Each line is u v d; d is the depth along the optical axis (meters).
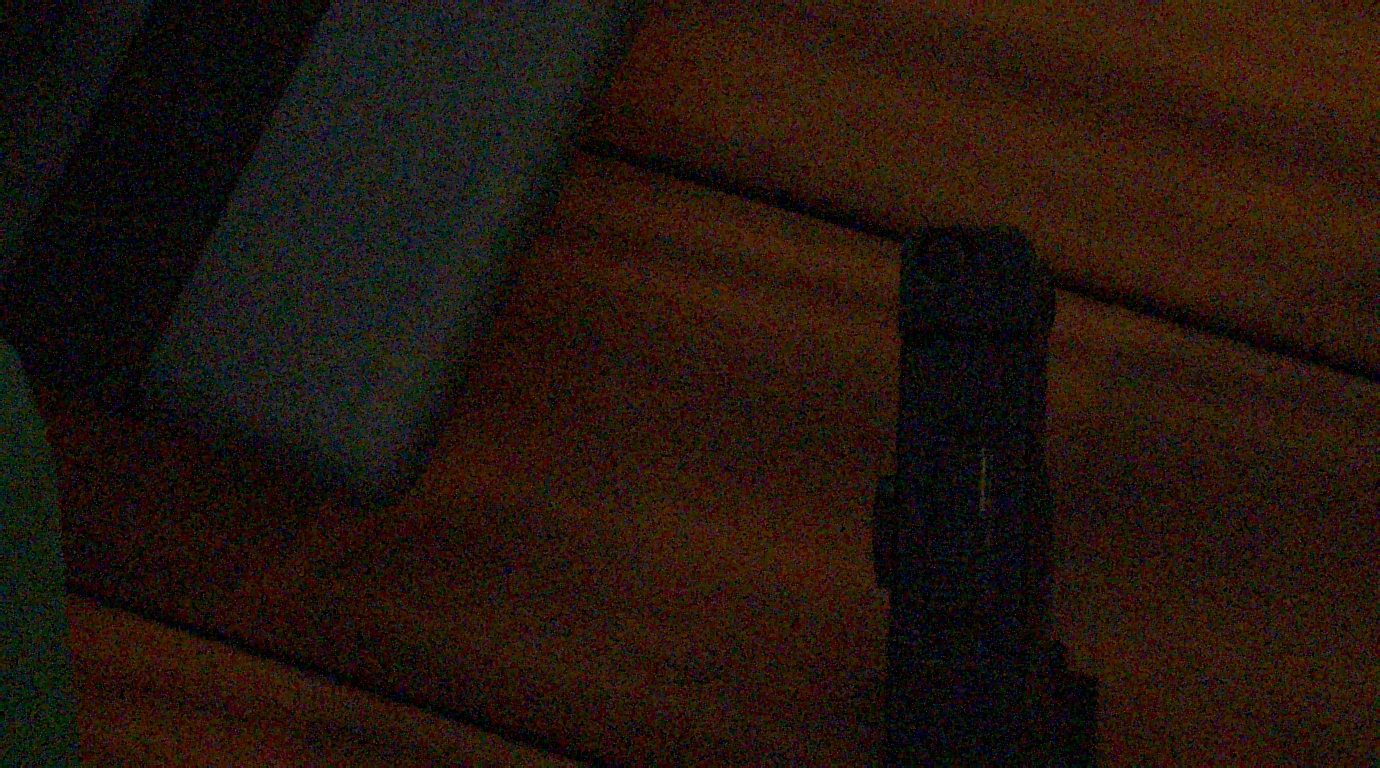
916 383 0.430
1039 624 0.438
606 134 0.521
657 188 0.517
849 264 0.509
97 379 0.482
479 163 0.487
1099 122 0.511
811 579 0.495
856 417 0.502
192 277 0.488
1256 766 0.479
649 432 0.505
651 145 0.519
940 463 0.423
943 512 0.421
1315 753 0.478
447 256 0.484
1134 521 0.492
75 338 0.485
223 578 0.507
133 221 0.489
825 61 0.519
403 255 0.485
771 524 0.499
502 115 0.489
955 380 0.429
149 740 0.501
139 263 0.487
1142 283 0.502
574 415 0.508
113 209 0.490
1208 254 0.502
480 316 0.487
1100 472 0.495
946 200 0.510
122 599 0.510
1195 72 0.511
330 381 0.480
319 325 0.483
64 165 0.496
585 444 0.506
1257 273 0.500
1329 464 0.491
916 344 0.432
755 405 0.504
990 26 0.518
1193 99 0.510
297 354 0.482
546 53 0.491
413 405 0.481
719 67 0.521
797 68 0.520
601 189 0.518
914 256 0.432
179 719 0.501
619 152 0.522
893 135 0.514
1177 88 0.511
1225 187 0.505
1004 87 0.514
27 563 0.109
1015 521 0.423
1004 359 0.429
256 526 0.509
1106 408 0.497
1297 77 0.509
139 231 0.488
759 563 0.497
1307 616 0.484
